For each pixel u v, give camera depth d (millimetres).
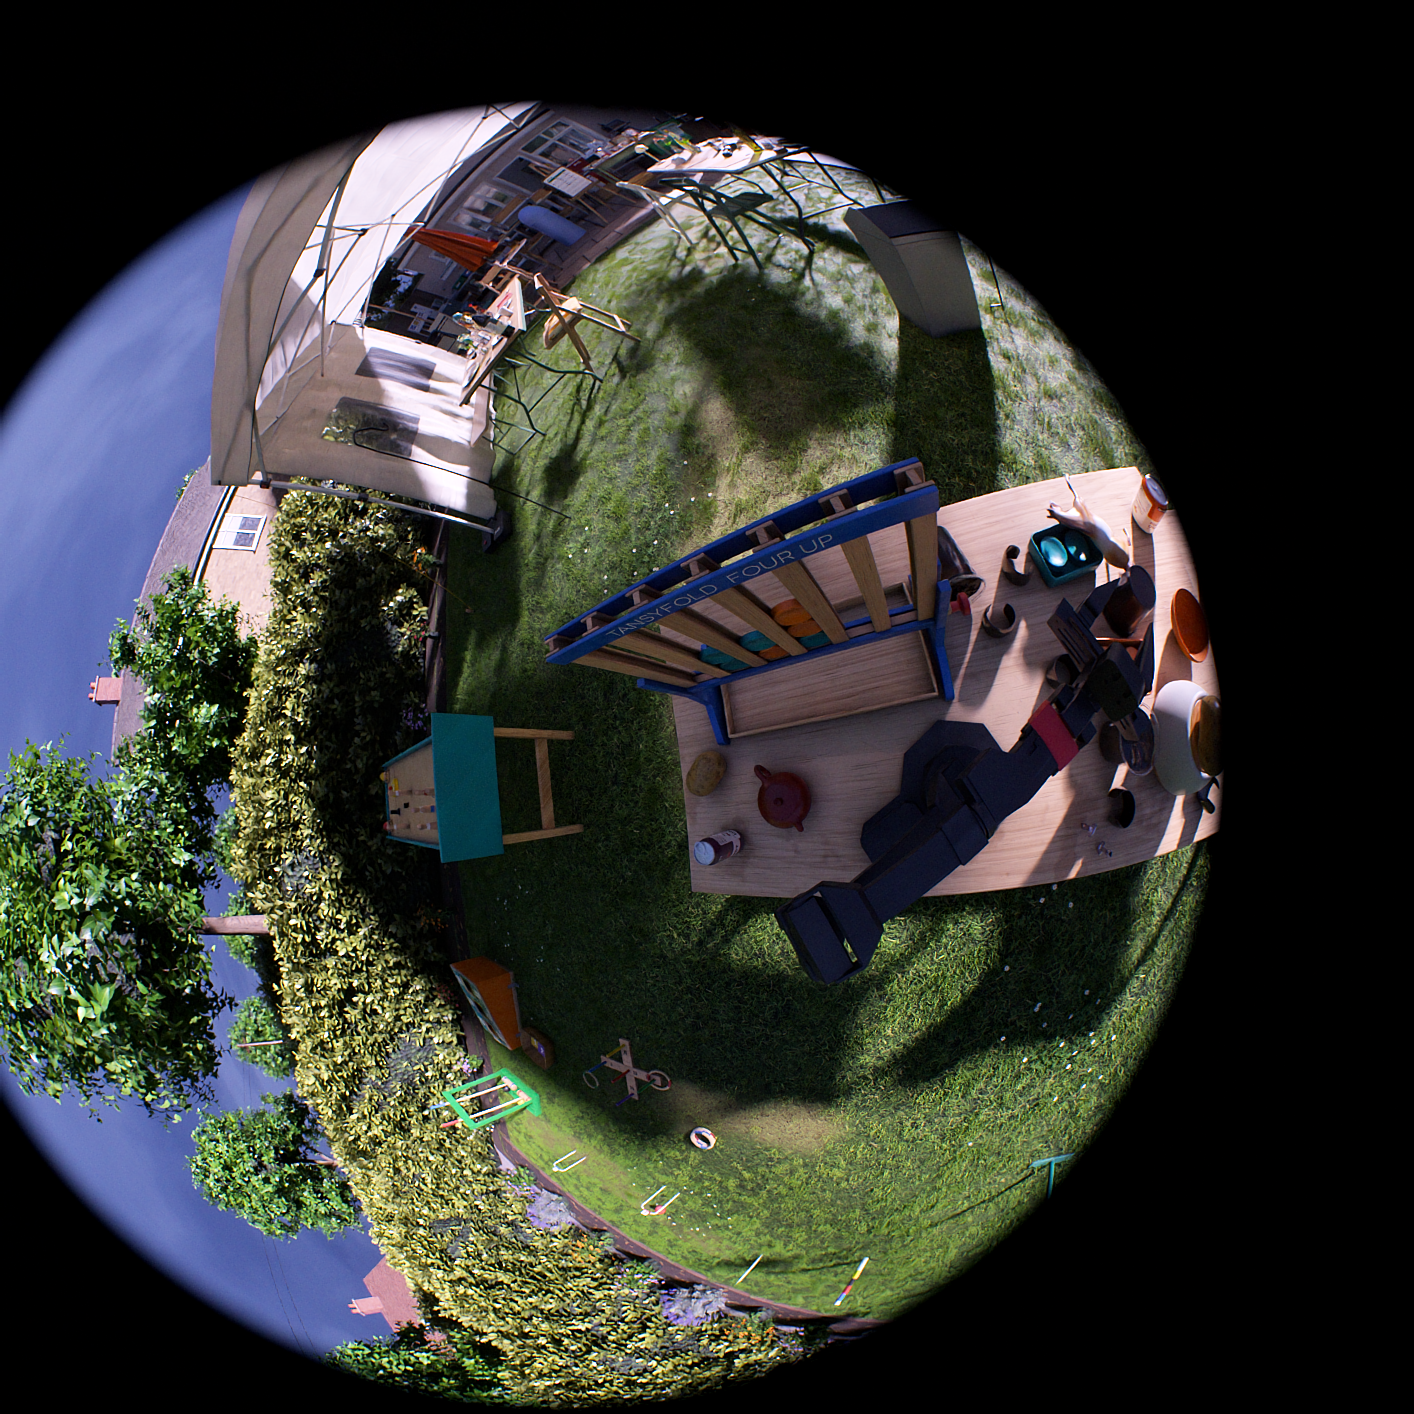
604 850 1856
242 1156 4112
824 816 577
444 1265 1128
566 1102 2078
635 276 1339
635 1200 1418
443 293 4299
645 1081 1550
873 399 640
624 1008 1710
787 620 385
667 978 1517
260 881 2615
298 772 2979
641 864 1670
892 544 434
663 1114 1422
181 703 3824
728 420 1173
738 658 500
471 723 1554
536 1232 1763
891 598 453
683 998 1438
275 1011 6272
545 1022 2264
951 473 537
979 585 300
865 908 258
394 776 2689
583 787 1967
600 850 1878
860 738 526
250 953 20675
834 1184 592
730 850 653
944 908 682
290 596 2995
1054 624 123
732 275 803
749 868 692
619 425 1691
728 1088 1176
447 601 3556
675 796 1534
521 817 2421
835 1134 724
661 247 1038
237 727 5425
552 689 2186
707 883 768
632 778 1703
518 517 2529
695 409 1277
